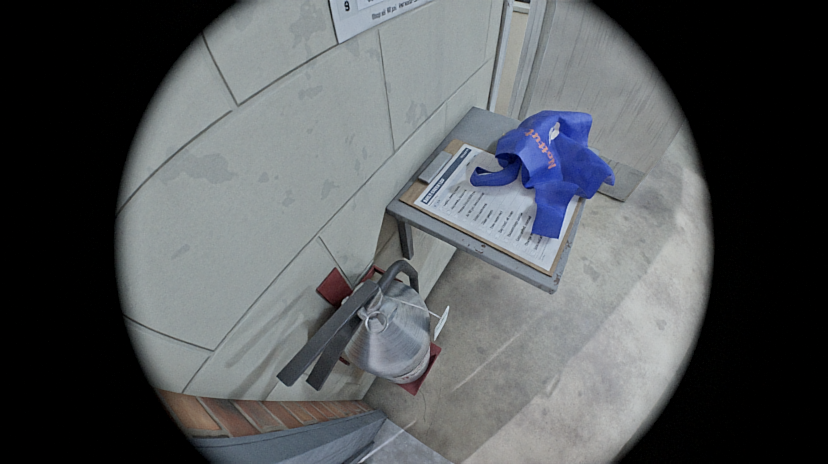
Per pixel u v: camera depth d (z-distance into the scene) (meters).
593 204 1.643
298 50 0.227
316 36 0.235
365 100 0.340
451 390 1.142
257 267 0.308
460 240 0.477
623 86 1.140
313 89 0.264
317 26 0.229
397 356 0.424
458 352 1.227
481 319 1.302
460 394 1.131
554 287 0.421
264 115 0.231
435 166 0.561
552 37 1.155
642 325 1.223
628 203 1.636
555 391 1.108
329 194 0.365
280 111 0.244
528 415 1.066
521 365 1.179
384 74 0.347
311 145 0.298
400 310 0.425
